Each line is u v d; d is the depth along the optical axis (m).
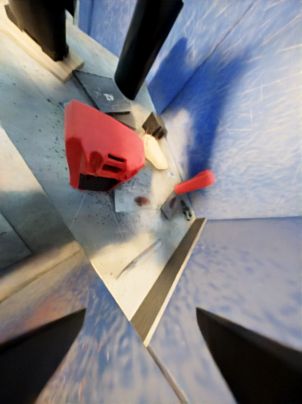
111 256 0.189
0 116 0.126
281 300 0.153
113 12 0.351
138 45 0.202
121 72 0.243
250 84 0.235
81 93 0.201
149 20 0.177
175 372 0.133
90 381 0.156
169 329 0.174
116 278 0.179
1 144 0.623
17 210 0.623
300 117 0.213
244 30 0.212
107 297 0.289
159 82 0.350
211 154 0.340
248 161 0.291
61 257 0.723
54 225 0.725
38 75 0.159
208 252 0.289
